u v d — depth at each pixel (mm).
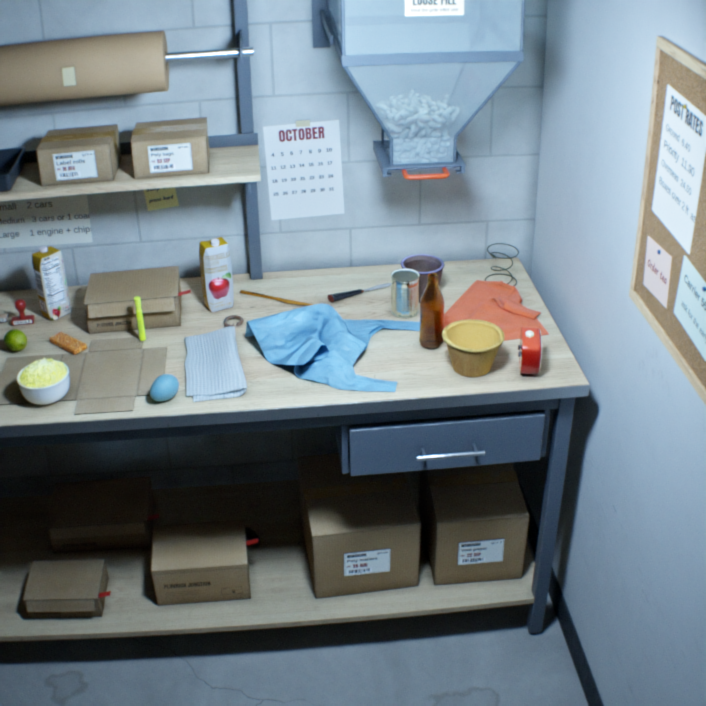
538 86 2701
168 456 3215
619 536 2332
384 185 2812
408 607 2745
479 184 2838
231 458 3243
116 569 2890
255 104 2653
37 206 2732
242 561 2722
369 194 2821
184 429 2348
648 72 1945
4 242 2776
